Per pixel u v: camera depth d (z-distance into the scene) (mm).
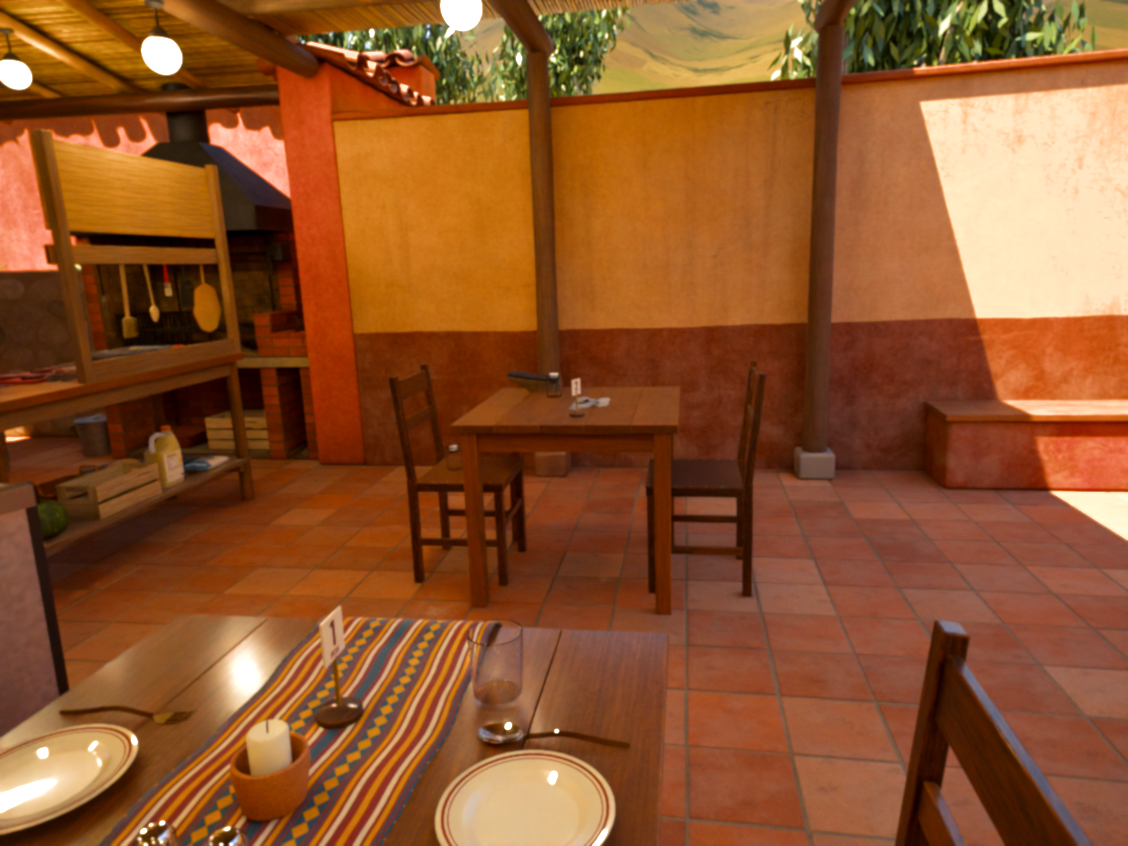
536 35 4087
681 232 4591
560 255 4734
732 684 2400
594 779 839
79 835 816
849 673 2445
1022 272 4348
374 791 856
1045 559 3288
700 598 3012
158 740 971
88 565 3620
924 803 896
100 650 2786
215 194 4206
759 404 2844
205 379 4153
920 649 2580
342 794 855
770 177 4450
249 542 3829
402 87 5725
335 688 993
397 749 928
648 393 3349
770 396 4710
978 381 4503
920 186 4337
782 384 4683
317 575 3379
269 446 5484
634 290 4707
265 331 5299
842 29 4076
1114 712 2214
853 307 4526
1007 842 696
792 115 4364
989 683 2371
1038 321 4387
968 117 4230
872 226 4419
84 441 5781
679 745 2115
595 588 3135
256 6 3997
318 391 5183
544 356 4670
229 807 843
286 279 5597
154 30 3392
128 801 863
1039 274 4337
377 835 791
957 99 4221
